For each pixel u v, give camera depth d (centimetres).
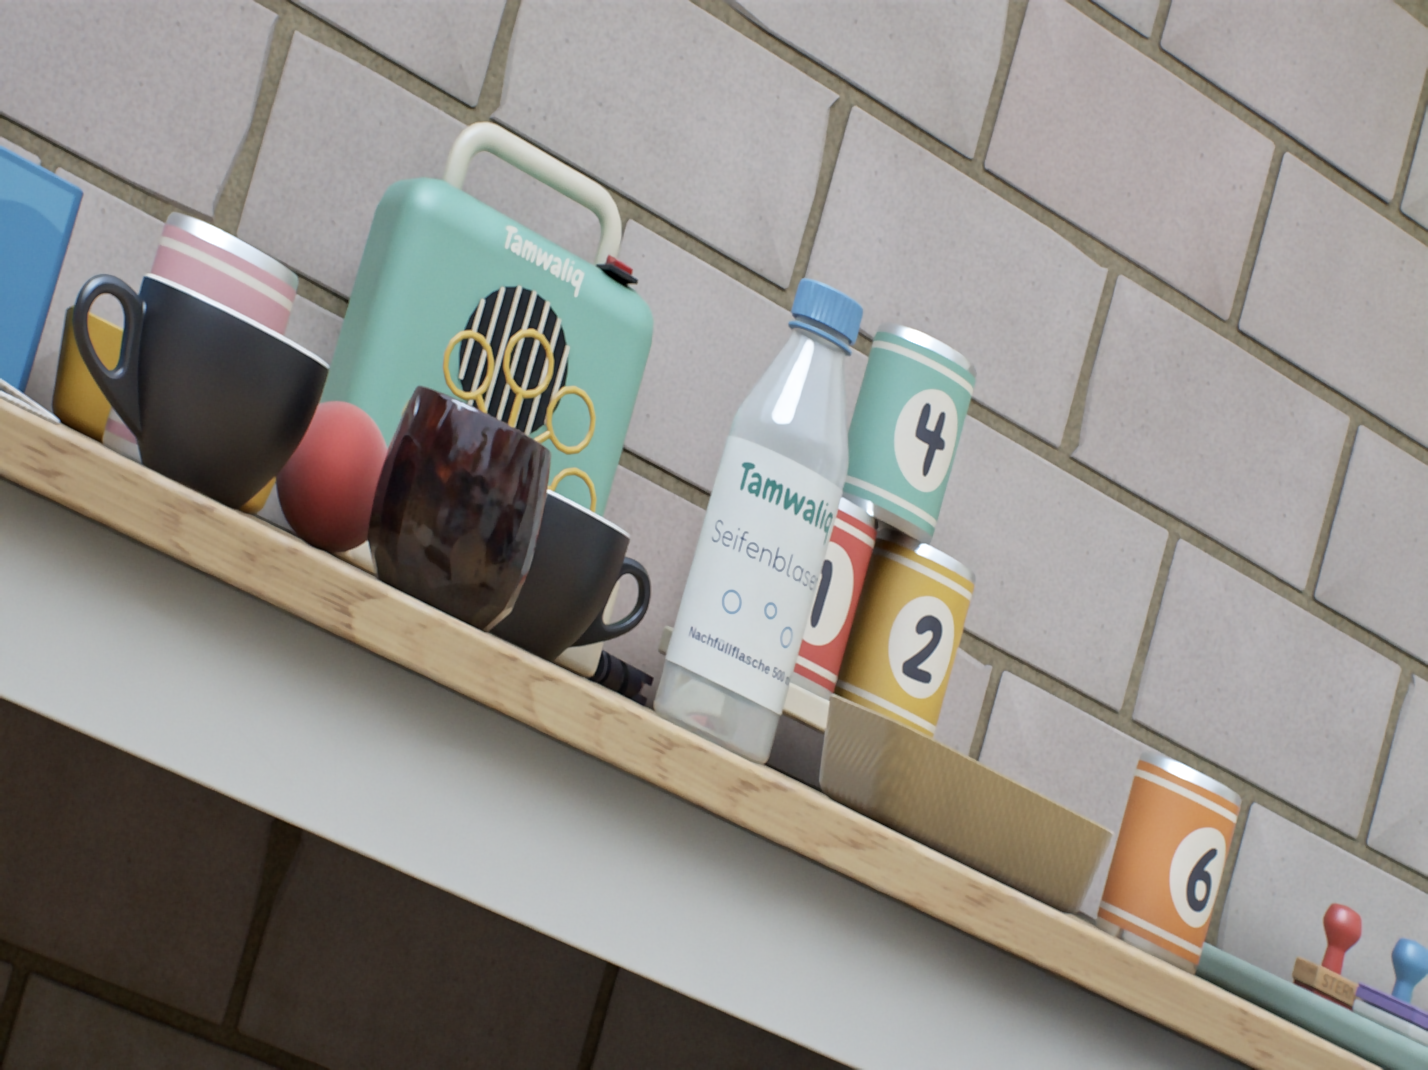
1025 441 176.7
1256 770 186.5
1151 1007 117.2
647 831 110.0
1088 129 176.9
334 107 154.5
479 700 102.6
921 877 111.6
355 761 104.3
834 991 114.3
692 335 165.3
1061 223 176.8
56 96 147.5
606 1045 165.9
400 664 101.3
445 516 112.7
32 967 150.3
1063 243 176.7
